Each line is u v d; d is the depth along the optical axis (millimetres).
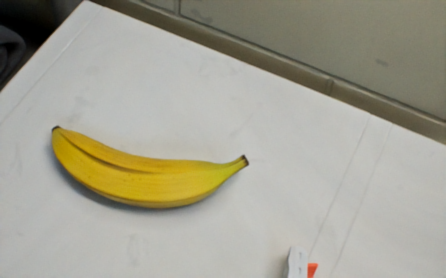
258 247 504
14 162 532
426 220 529
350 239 514
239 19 724
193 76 602
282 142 565
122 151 517
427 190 547
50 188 520
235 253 499
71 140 512
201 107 581
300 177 545
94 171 497
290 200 531
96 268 483
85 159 500
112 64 603
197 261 493
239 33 741
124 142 552
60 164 534
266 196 532
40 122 558
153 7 774
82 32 624
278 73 764
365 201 536
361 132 579
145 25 636
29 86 580
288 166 551
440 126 709
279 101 592
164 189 491
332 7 650
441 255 511
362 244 512
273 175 544
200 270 489
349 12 645
